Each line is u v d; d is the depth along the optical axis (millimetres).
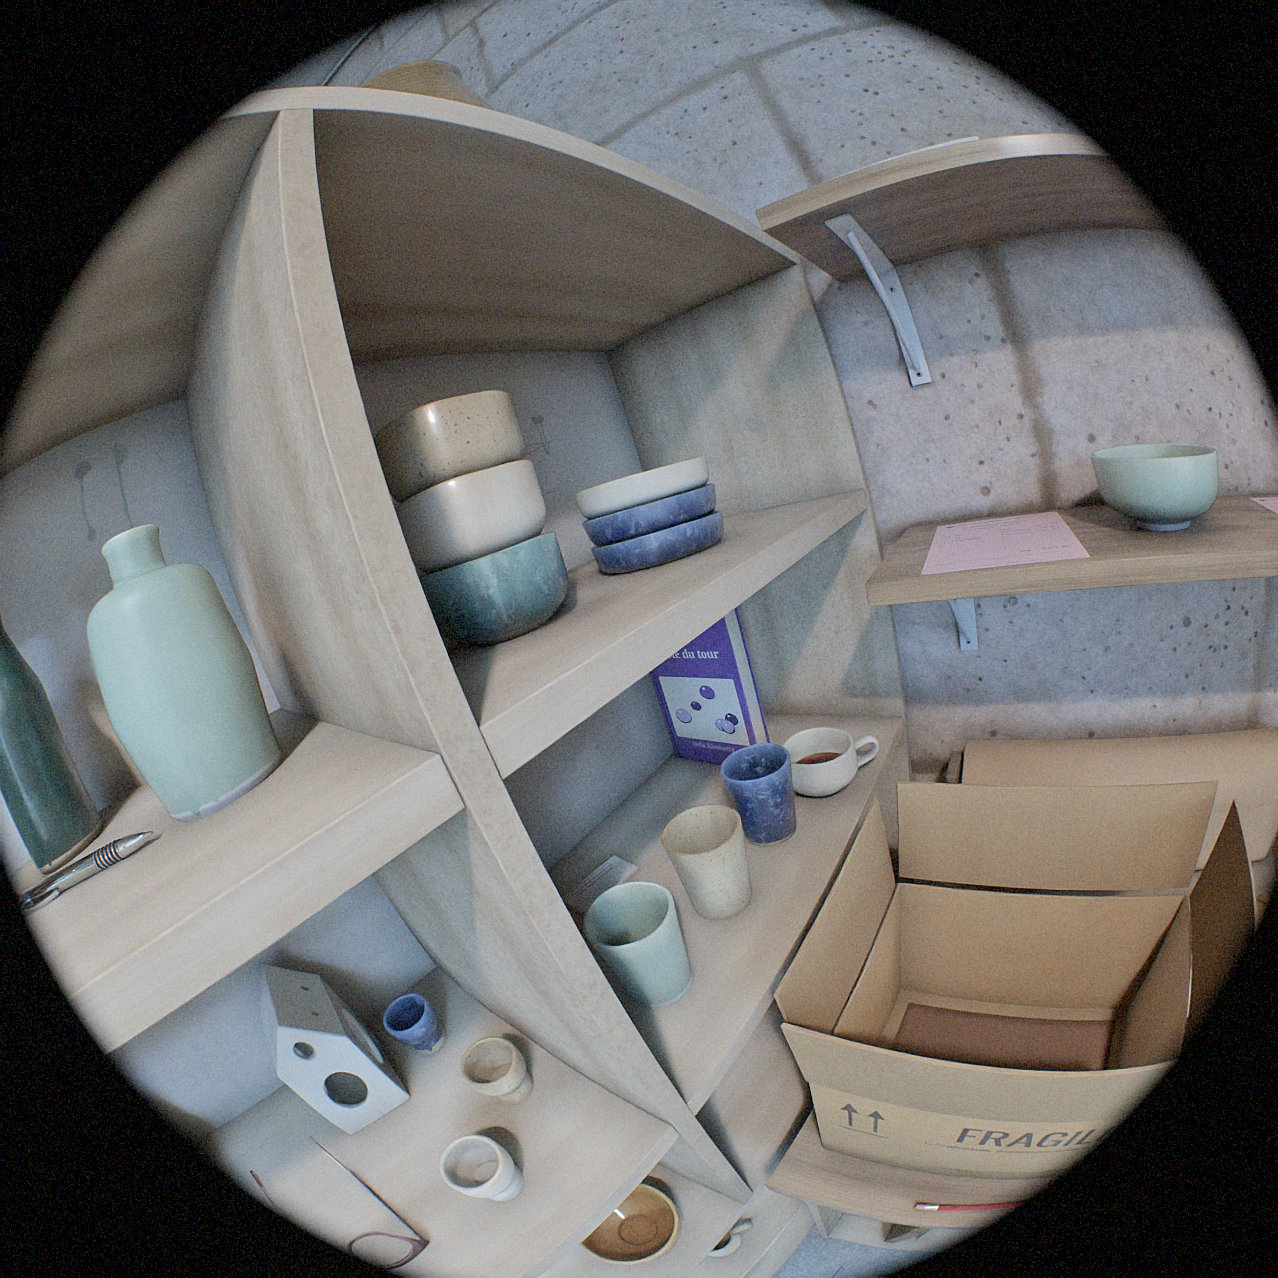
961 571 379
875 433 583
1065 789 322
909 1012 454
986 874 381
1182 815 252
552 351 649
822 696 753
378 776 173
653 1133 260
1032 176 219
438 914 319
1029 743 540
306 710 313
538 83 561
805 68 372
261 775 205
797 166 468
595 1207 206
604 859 589
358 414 155
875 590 427
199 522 335
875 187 276
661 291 533
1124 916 293
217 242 167
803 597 710
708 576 338
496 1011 390
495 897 216
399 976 442
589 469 696
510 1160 228
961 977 429
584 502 450
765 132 461
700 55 423
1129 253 282
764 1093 499
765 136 464
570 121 583
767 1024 603
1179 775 376
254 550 259
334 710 258
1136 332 329
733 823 469
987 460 512
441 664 179
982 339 455
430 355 506
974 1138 210
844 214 323
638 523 429
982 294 430
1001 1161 202
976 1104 186
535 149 219
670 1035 343
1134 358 345
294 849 134
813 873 471
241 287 160
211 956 106
